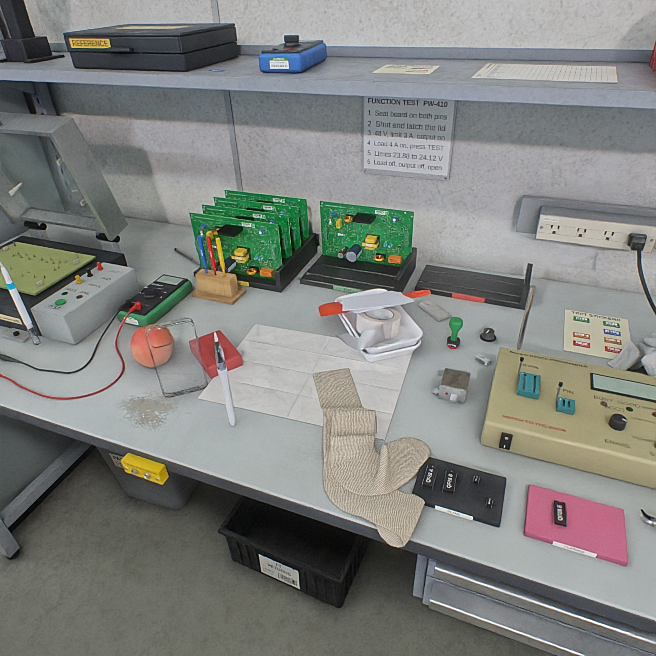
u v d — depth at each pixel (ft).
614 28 2.973
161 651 4.535
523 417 2.478
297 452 2.562
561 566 2.035
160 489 5.502
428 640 4.540
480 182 3.743
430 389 2.914
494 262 4.046
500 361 2.834
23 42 3.683
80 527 5.591
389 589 4.924
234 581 5.038
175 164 4.674
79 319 3.363
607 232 3.290
